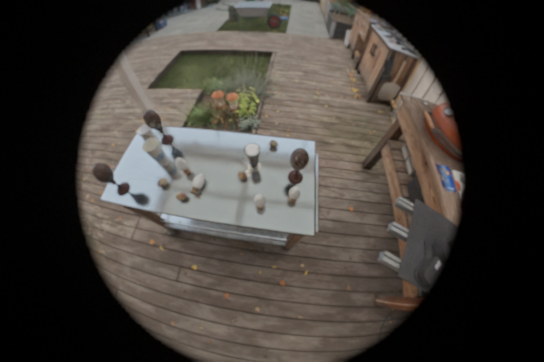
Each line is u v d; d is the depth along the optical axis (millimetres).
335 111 2395
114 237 1502
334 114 2363
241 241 1538
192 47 3410
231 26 4092
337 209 1709
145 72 2952
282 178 909
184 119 2277
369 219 1648
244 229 1365
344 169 1928
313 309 1283
